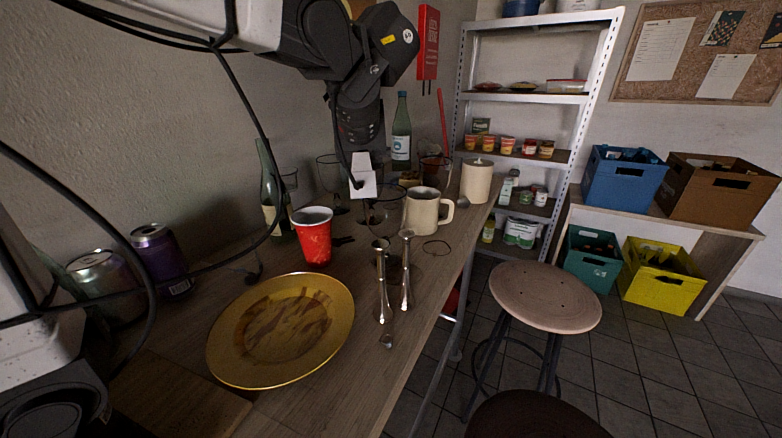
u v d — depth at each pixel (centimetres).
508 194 194.6
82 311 23.1
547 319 77.0
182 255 45.7
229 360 35.0
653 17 147.7
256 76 59.9
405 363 36.2
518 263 99.7
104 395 21.8
